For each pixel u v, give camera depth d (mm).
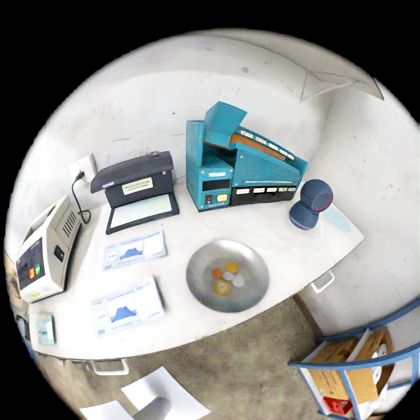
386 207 314
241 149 246
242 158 261
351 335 528
